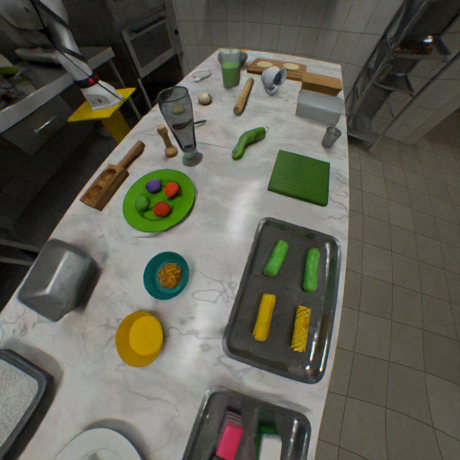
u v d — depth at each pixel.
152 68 1.299
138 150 0.441
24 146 0.754
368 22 1.012
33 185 1.225
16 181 1.104
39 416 0.227
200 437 0.216
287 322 0.281
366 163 1.512
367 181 1.422
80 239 0.356
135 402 0.237
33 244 1.054
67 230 0.367
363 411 0.791
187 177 0.390
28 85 0.760
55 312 0.262
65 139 1.354
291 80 0.617
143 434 0.218
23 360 0.247
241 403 0.235
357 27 1.045
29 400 0.228
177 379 0.252
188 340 0.275
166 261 0.327
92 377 0.250
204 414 0.224
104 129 1.357
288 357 0.259
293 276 0.311
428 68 1.102
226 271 0.320
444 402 0.787
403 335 0.932
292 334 0.273
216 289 0.308
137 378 0.251
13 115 0.683
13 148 0.788
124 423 0.224
